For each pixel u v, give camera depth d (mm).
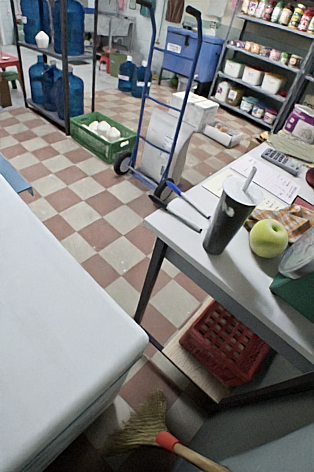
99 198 1661
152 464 746
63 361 229
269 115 2953
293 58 2411
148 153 1753
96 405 319
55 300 272
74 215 1520
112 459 741
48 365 224
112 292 1209
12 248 309
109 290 1214
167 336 1097
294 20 2223
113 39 4115
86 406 225
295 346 376
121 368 239
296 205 607
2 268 286
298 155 882
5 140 2010
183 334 903
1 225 331
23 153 1904
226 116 3235
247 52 2699
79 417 258
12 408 191
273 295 428
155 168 1780
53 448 302
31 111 2475
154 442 545
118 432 765
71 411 202
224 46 2843
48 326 250
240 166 728
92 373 226
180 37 3090
